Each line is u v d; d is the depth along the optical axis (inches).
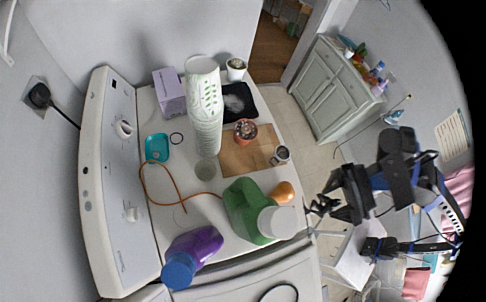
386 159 4.20
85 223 11.46
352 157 54.67
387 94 29.21
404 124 25.19
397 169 3.67
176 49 21.42
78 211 17.08
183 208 18.65
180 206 18.90
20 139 8.93
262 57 79.42
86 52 15.78
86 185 12.56
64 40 12.02
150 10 13.93
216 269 17.26
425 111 14.37
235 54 24.92
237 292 15.11
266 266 16.65
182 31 18.53
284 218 8.86
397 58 18.31
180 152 21.07
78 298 10.09
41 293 5.83
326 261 19.00
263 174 20.28
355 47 31.97
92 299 12.09
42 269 7.63
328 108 48.50
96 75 17.22
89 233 11.20
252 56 79.22
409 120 22.52
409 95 18.92
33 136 10.98
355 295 35.77
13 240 5.66
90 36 13.82
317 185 56.14
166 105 19.63
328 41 36.19
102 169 13.73
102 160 14.05
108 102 17.01
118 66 20.73
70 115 18.74
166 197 19.21
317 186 56.01
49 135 13.86
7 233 5.24
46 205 11.56
